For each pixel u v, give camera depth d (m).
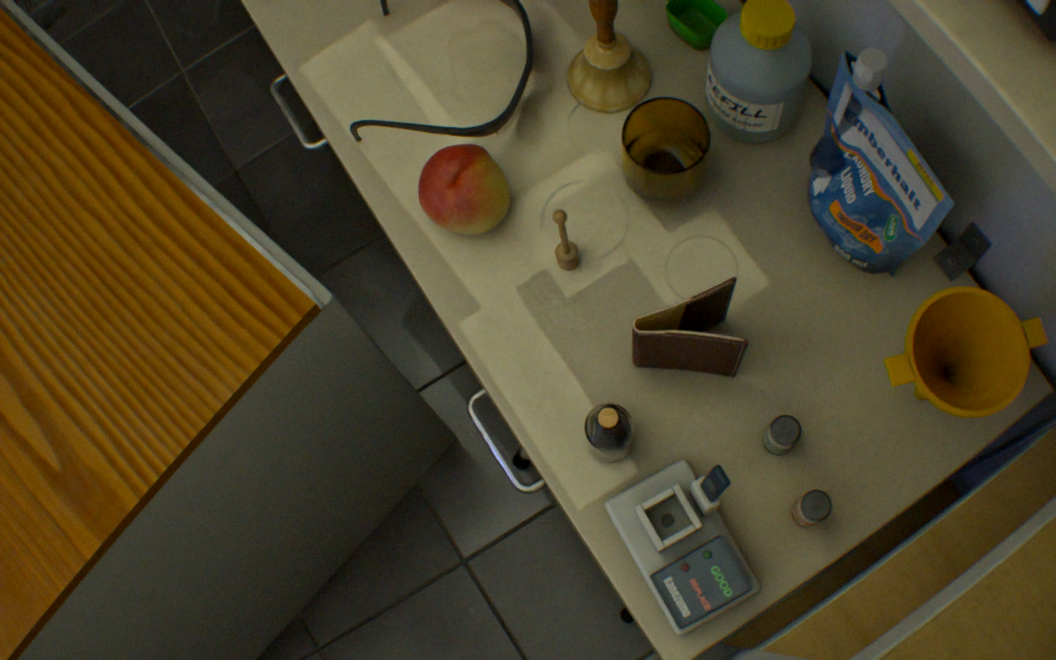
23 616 0.922
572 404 0.869
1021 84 0.290
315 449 1.240
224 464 1.055
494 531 1.676
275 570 1.420
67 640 1.002
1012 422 0.815
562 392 0.873
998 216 0.787
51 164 1.082
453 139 0.960
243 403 1.000
